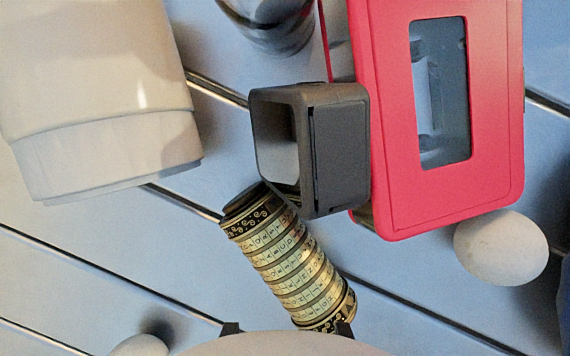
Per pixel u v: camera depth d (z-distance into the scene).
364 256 0.190
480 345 0.199
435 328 0.198
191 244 0.195
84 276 0.206
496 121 0.133
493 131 0.133
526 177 0.173
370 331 0.201
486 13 0.123
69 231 0.199
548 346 0.195
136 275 0.203
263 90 0.129
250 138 0.178
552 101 0.166
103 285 0.206
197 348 0.054
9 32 0.097
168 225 0.193
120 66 0.108
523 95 0.140
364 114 0.102
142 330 0.212
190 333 0.210
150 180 0.118
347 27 0.111
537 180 0.173
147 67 0.116
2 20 0.096
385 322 0.199
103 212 0.194
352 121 0.101
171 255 0.198
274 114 0.119
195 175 0.185
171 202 0.190
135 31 0.113
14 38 0.097
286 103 0.105
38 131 0.103
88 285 0.207
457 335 0.198
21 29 0.097
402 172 0.122
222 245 0.194
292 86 0.124
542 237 0.145
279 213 0.152
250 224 0.146
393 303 0.196
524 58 0.160
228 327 0.082
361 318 0.199
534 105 0.165
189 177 0.186
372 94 0.113
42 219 0.198
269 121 0.128
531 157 0.171
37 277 0.208
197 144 0.141
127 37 0.110
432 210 0.130
